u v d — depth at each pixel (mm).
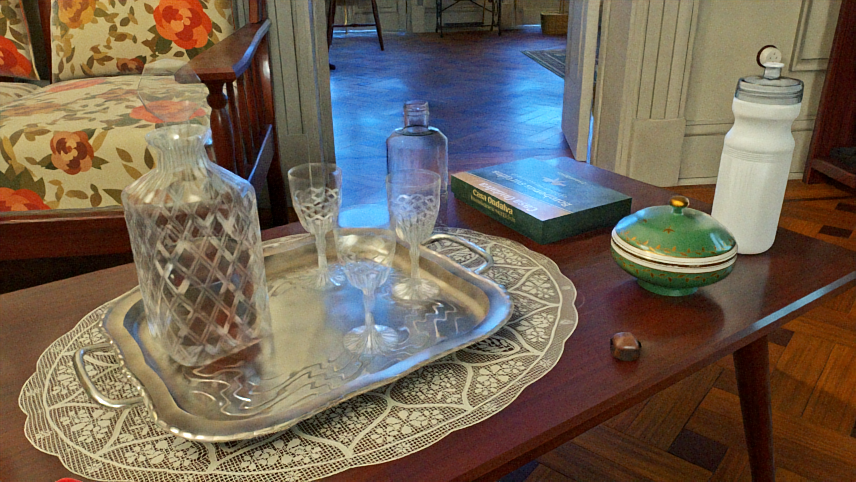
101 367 614
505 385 579
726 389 1281
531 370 598
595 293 724
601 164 2433
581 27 2504
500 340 642
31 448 517
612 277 757
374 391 573
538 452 520
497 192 916
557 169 1001
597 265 786
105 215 1261
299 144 2122
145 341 648
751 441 903
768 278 748
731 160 773
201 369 604
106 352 637
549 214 840
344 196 2284
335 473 486
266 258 780
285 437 523
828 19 2173
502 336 650
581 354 619
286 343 640
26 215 1272
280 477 484
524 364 605
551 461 1114
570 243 843
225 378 591
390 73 4362
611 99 2302
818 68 2220
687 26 2101
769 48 2171
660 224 696
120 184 1284
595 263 790
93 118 1307
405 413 546
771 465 916
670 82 2176
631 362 606
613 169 2321
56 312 708
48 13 1779
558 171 993
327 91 2380
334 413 549
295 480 481
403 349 627
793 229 1962
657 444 1147
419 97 3687
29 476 490
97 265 1827
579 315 683
